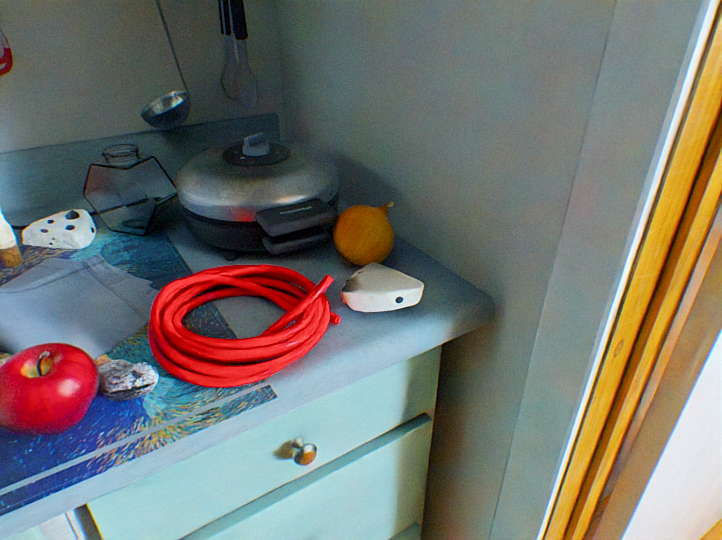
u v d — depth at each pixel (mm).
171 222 761
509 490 682
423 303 586
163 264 656
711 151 421
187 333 491
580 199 463
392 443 682
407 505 785
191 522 537
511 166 542
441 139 624
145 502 490
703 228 467
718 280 516
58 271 617
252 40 894
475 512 803
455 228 649
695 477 816
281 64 936
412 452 721
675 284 491
